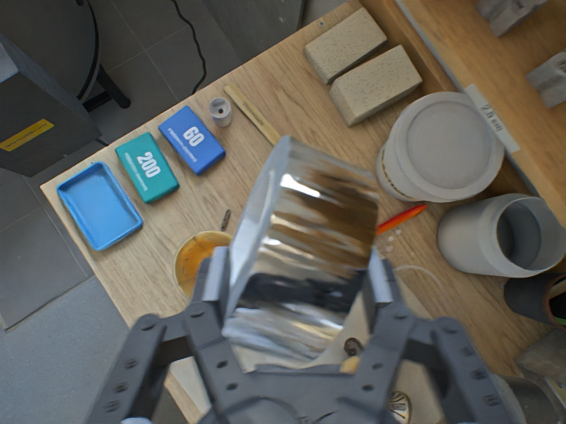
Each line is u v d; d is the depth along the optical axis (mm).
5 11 801
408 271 594
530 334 595
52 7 931
